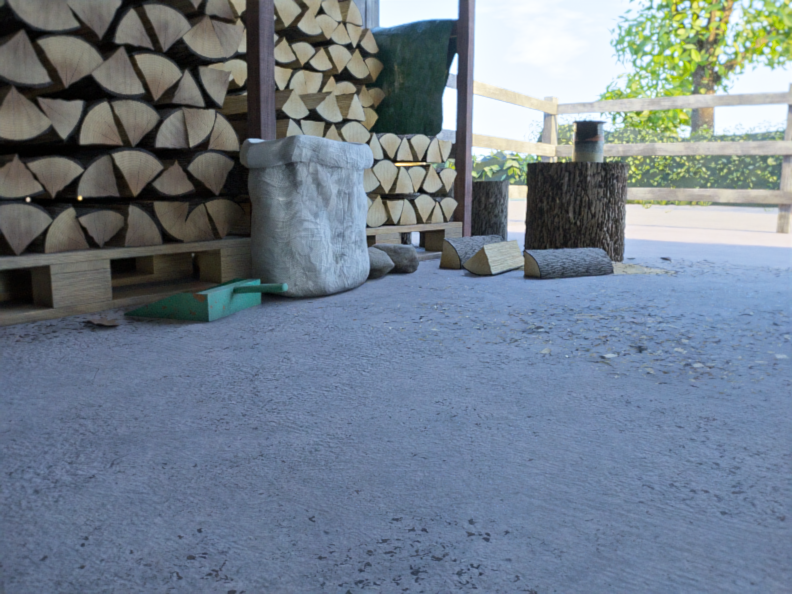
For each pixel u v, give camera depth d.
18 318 1.347
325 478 0.648
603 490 0.623
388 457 0.701
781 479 0.642
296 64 2.510
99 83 1.458
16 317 1.343
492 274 2.139
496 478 0.650
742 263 2.623
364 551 0.516
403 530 0.549
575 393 0.924
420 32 2.786
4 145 1.589
